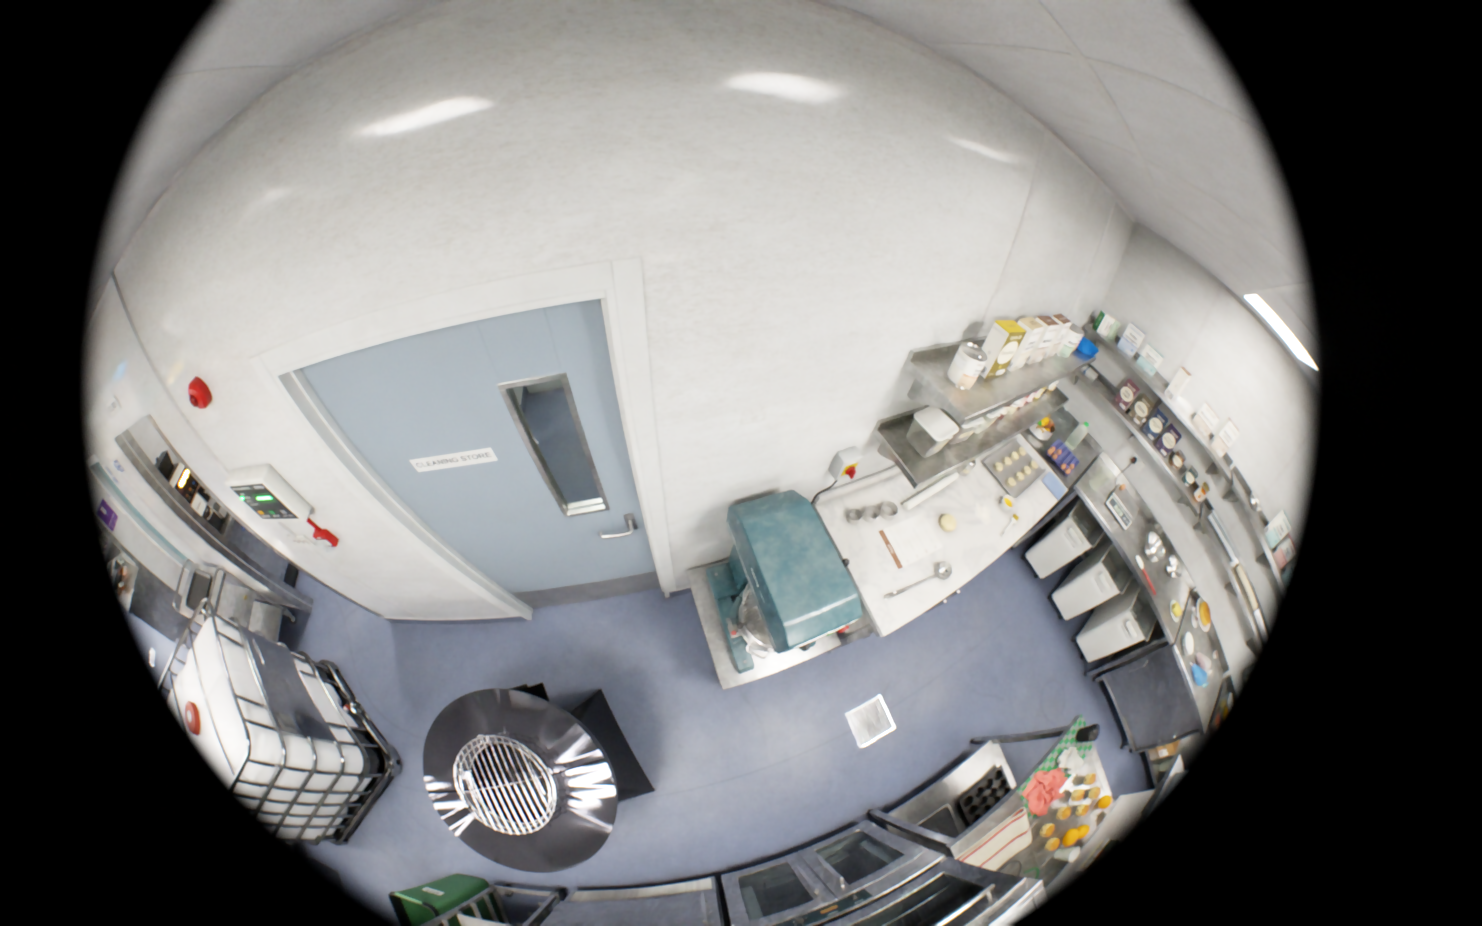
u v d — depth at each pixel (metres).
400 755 0.822
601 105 0.428
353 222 0.383
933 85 0.487
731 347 0.822
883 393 1.149
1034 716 0.962
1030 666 1.264
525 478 1.022
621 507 1.269
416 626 1.552
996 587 1.812
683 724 1.369
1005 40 0.249
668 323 0.731
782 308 0.788
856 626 1.248
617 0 0.315
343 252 0.403
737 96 0.467
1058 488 1.459
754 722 1.374
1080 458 1.626
